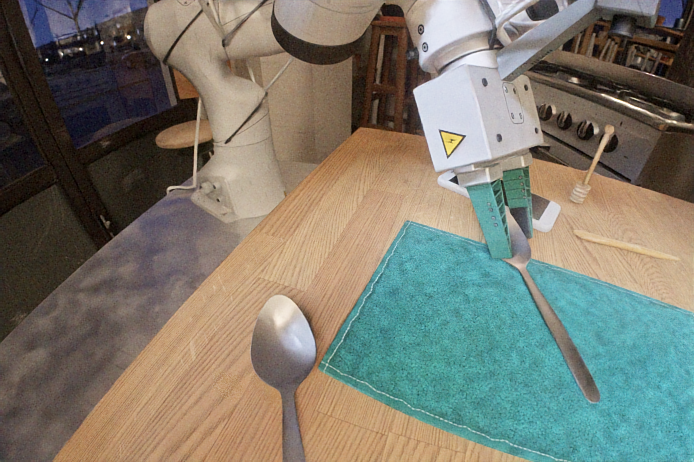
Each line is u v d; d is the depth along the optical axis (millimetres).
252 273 242
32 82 690
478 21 177
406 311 210
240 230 523
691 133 487
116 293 397
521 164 247
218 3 339
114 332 345
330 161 415
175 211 572
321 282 236
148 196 1331
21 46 616
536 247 275
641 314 201
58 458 119
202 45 361
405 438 147
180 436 141
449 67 214
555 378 166
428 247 266
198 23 339
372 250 267
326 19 207
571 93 659
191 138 1078
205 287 228
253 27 362
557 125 699
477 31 180
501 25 167
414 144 477
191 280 425
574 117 651
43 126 772
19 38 601
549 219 298
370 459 138
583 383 160
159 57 369
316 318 209
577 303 214
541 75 720
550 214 306
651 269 251
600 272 248
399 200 335
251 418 153
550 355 179
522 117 223
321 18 207
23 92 674
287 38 248
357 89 2758
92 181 1029
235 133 457
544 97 731
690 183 632
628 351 176
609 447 129
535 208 314
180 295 402
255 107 450
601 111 577
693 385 148
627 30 128
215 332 197
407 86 2320
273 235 282
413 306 214
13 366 283
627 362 169
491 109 189
